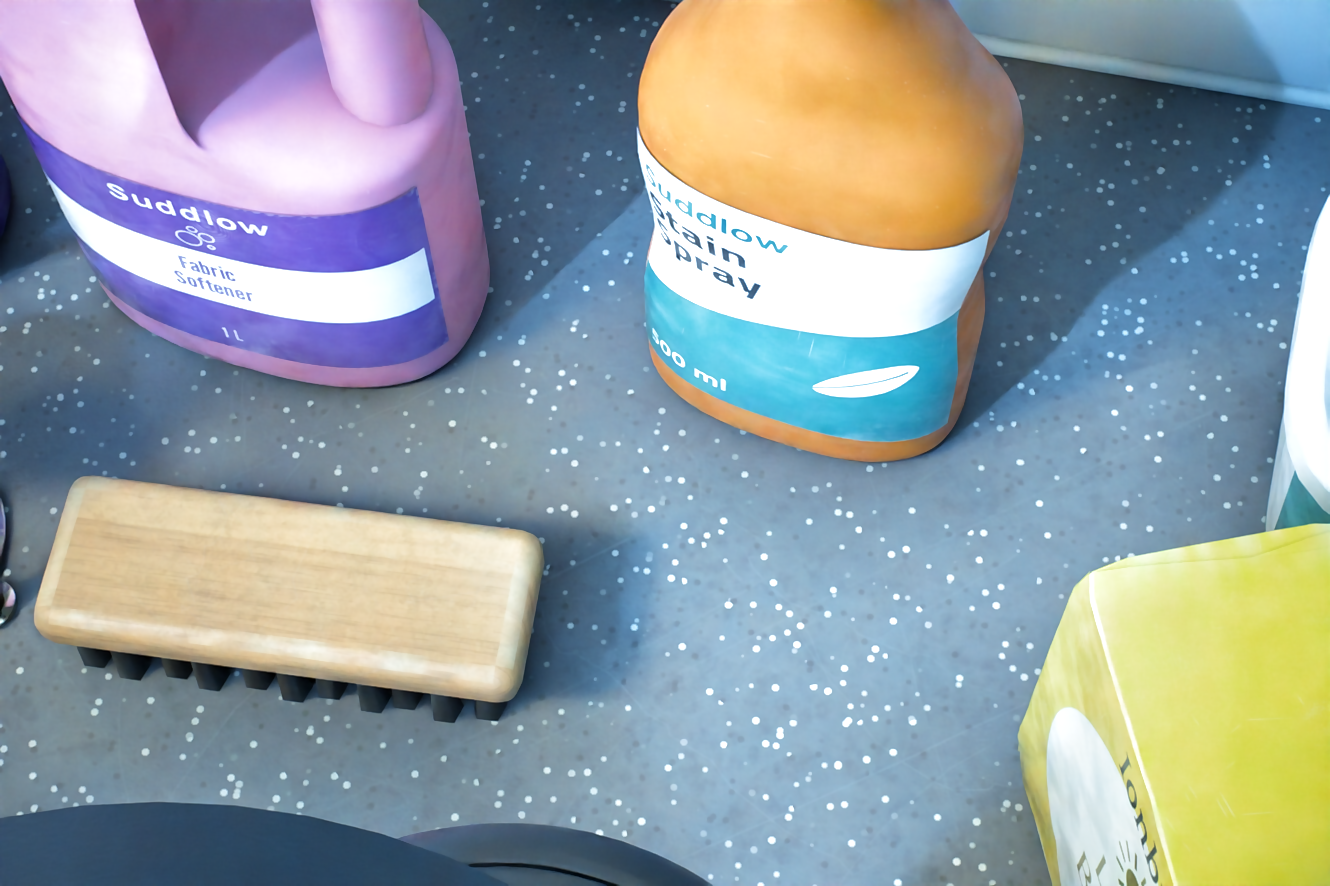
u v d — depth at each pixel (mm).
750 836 566
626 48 678
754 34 473
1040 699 529
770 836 566
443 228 570
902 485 610
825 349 559
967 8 663
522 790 573
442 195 559
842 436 595
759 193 504
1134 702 455
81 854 135
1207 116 663
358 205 538
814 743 577
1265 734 452
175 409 625
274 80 526
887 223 499
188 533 565
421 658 549
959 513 606
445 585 558
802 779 573
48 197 657
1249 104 664
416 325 594
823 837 566
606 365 628
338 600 556
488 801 572
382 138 531
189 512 568
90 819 139
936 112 479
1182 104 665
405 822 570
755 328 562
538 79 673
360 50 506
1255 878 438
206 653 555
